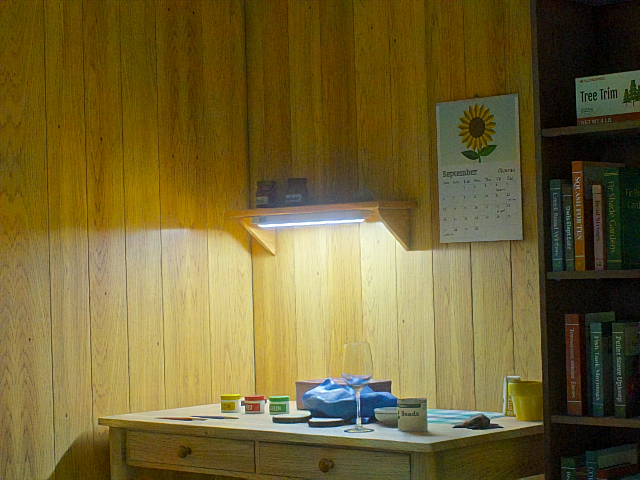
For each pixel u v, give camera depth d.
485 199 4.078
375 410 3.782
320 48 4.507
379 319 4.350
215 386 4.580
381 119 4.342
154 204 4.430
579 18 3.749
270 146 4.653
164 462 4.068
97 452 4.243
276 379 4.639
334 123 4.469
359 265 4.402
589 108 3.589
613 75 3.540
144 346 4.382
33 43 4.134
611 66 3.774
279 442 3.770
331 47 4.476
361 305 4.398
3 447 4.014
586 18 3.772
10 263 4.053
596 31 3.804
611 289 3.777
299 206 4.332
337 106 4.460
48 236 4.151
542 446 3.770
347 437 3.558
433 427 3.703
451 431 3.603
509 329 4.033
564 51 3.695
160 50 4.468
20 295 4.073
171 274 4.468
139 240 4.383
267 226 4.613
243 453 3.856
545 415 3.599
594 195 3.519
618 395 3.480
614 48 3.768
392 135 4.314
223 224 4.629
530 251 3.985
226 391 4.613
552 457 3.596
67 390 4.175
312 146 4.531
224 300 4.621
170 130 4.486
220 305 4.608
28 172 4.107
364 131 4.387
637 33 3.722
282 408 4.129
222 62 4.651
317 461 3.677
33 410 4.090
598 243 3.512
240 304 4.669
